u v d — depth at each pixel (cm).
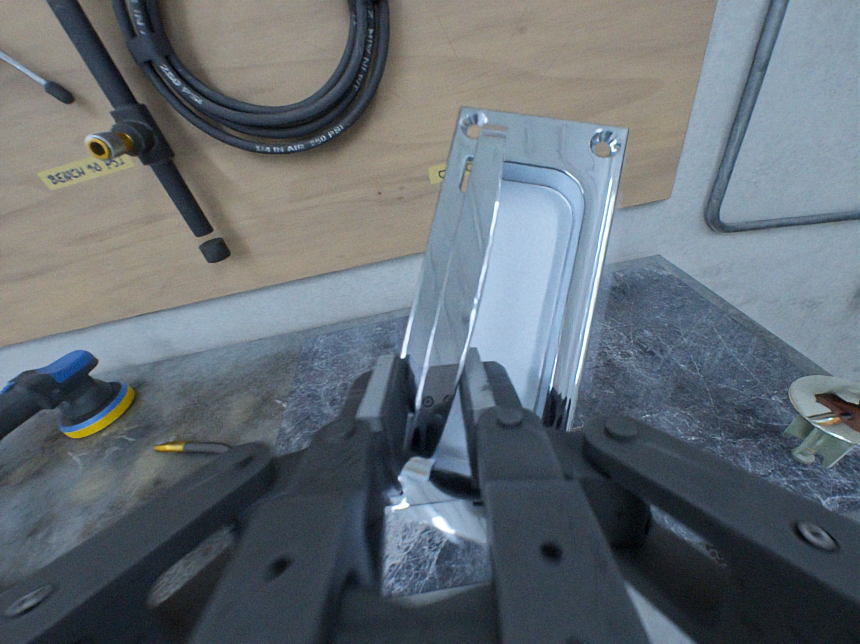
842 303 75.6
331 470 5.8
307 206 50.0
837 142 53.0
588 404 39.1
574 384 10.9
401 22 38.4
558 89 43.8
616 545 5.9
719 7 41.4
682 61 43.0
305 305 62.6
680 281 52.8
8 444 53.4
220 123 40.2
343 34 38.5
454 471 11.2
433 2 37.6
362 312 64.8
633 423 5.8
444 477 11.1
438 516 11.0
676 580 5.2
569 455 6.1
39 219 47.4
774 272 68.2
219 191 47.5
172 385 57.3
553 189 12.9
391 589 28.8
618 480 5.3
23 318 56.6
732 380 37.8
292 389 50.7
